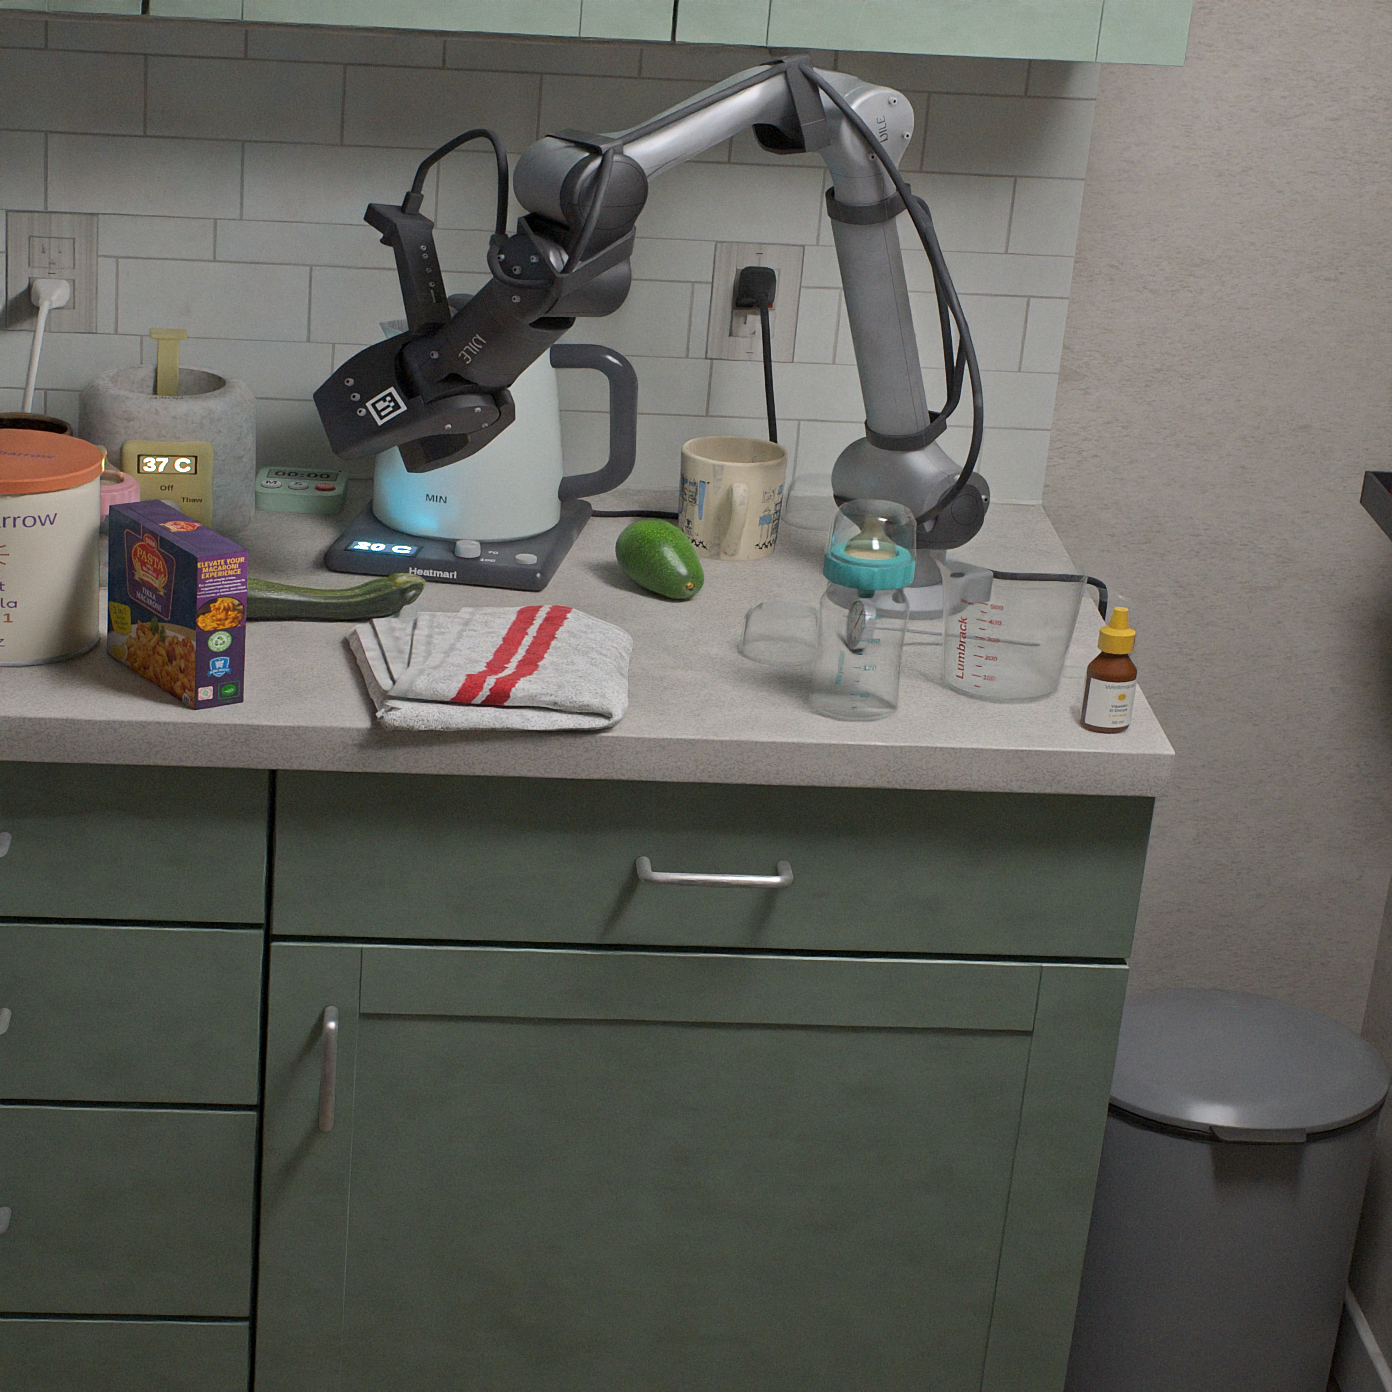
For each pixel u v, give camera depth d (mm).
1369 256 2957
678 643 2640
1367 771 3170
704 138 2449
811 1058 2604
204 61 2822
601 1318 2694
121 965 2536
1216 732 3144
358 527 2797
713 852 2524
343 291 2913
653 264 2918
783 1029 2592
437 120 2854
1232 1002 3114
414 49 2828
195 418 2739
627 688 2506
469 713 2440
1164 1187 2986
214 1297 2665
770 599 2750
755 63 2850
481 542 2780
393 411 2528
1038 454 3013
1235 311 2971
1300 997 3269
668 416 2978
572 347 2763
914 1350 2725
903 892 2548
